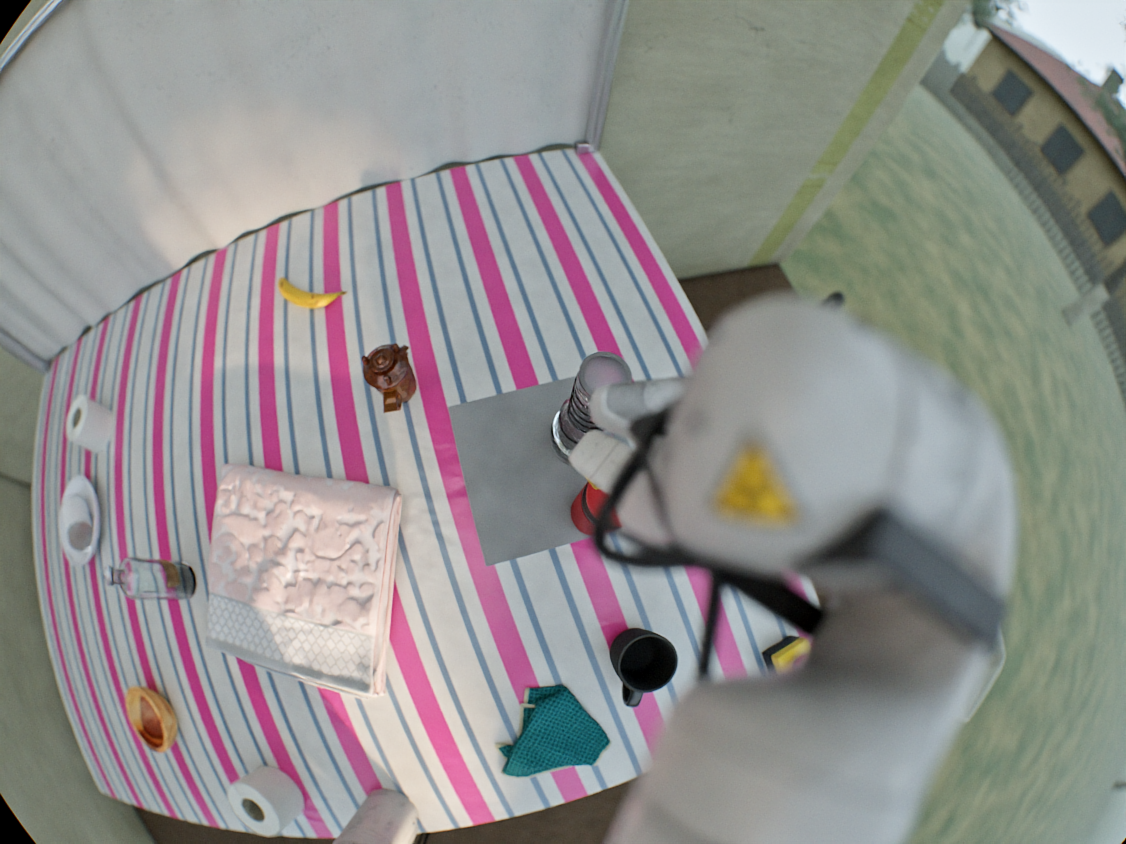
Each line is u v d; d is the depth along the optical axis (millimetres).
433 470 640
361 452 634
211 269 714
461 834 1009
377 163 778
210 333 664
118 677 384
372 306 723
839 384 66
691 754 60
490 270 775
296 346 679
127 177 415
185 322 664
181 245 666
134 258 585
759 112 997
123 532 498
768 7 627
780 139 1129
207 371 638
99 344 608
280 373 658
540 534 625
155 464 559
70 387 555
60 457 495
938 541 59
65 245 382
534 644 571
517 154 956
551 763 485
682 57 772
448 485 635
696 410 85
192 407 610
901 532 60
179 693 424
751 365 75
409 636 551
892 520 61
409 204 816
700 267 1835
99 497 503
